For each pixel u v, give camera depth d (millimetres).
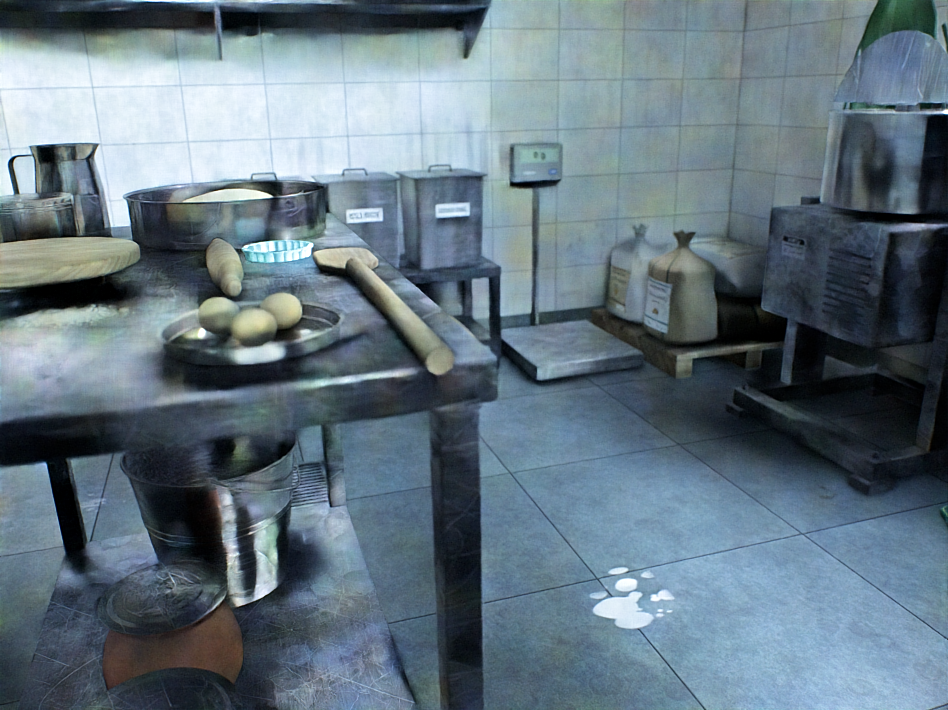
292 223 1251
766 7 3331
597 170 3465
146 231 1222
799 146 3242
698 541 1908
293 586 1455
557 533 1956
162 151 2903
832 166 2197
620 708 1391
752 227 3592
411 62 3085
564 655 1527
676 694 1421
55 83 2733
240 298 906
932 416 2119
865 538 1904
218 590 1155
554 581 1762
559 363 2953
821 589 1713
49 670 1245
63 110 2764
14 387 632
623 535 1941
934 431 2128
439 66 3123
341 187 2778
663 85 3443
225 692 954
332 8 2795
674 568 1801
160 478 1490
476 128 3243
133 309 867
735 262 3075
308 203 1276
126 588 1159
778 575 1766
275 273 1034
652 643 1556
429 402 670
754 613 1639
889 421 2577
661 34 3371
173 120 2884
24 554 1902
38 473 2323
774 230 2386
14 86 2697
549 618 1637
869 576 1754
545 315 3595
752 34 3437
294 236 1259
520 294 3527
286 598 1420
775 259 2397
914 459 2136
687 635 1576
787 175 3331
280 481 1378
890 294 2033
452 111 3192
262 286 962
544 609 1666
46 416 578
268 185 1484
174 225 1194
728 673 1470
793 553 1849
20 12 2639
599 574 1785
